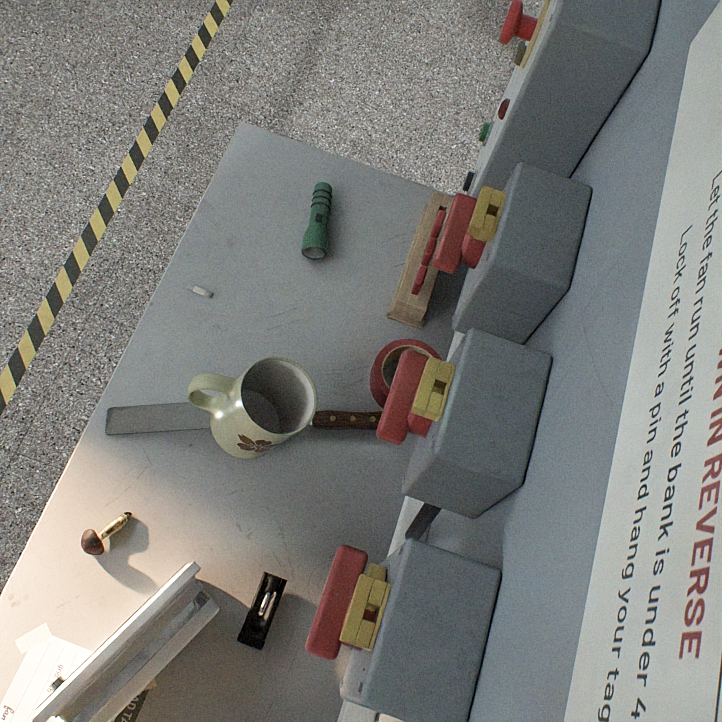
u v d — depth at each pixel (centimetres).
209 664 89.8
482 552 59.3
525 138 74.6
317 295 110.6
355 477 100.9
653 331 39.2
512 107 72.2
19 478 177.9
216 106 227.0
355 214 116.9
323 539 97.2
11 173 208.9
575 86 67.1
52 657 87.8
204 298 108.0
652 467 33.5
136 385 101.7
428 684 47.8
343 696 56.6
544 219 62.9
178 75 229.5
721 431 28.6
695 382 32.2
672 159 46.1
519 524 51.7
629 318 43.9
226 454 99.8
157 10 238.3
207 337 105.8
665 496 31.3
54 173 210.7
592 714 31.0
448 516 79.5
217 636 91.1
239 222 113.6
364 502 99.8
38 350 190.5
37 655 87.7
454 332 111.3
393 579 50.9
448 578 50.5
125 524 94.6
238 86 231.0
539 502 48.8
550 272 61.0
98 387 188.9
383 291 112.4
